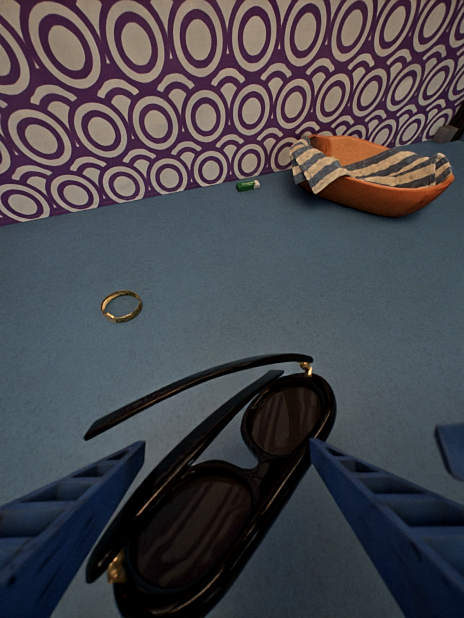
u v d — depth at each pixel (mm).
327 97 541
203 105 469
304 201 555
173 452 101
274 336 346
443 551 52
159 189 566
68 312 375
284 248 459
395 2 455
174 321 363
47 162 453
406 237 474
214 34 400
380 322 358
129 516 81
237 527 96
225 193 579
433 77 595
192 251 456
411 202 444
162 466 95
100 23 351
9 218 503
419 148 714
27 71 362
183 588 75
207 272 423
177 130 486
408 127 683
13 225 509
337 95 545
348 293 392
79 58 369
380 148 524
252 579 207
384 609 198
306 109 544
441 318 361
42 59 358
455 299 382
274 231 490
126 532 78
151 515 111
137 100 429
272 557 215
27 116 397
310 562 213
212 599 75
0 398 299
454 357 325
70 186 497
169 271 426
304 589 204
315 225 500
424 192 428
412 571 51
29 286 408
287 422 140
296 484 106
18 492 244
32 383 309
